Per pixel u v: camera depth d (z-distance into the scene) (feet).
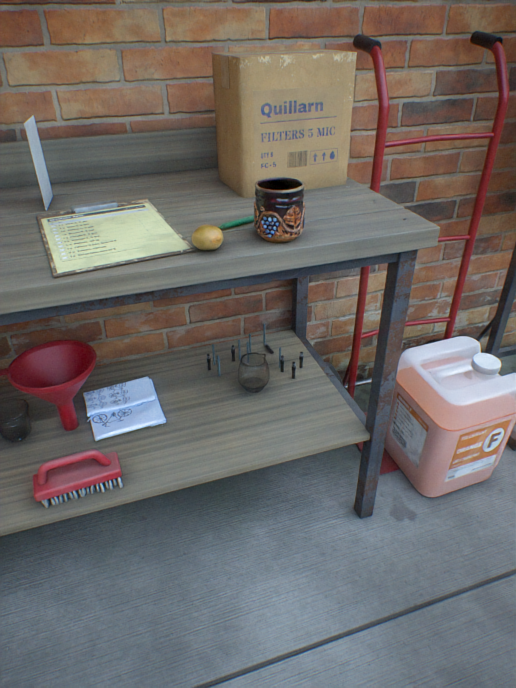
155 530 4.525
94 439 4.048
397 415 4.849
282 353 5.046
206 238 2.659
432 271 5.795
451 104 4.783
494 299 6.366
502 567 4.173
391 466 5.100
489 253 5.931
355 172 4.834
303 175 3.658
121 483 3.614
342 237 2.912
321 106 3.448
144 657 3.624
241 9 3.824
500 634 3.722
